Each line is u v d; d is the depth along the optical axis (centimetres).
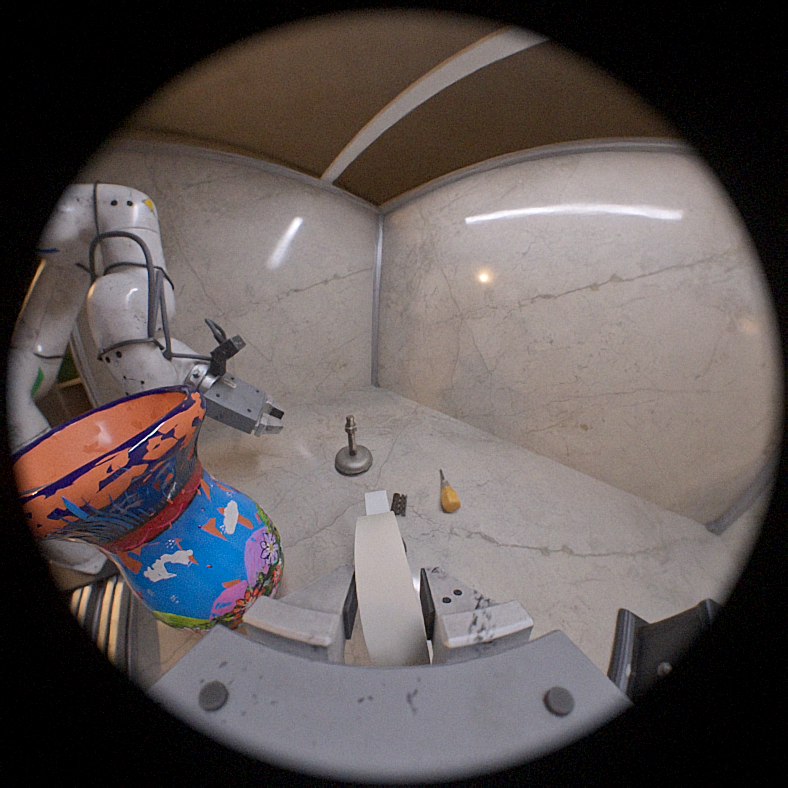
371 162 72.7
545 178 17.7
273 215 30.1
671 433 14.1
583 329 25.0
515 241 28.5
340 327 59.2
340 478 30.5
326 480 29.6
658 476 15.9
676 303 10.2
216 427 37.7
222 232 23.9
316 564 16.1
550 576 13.1
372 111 34.4
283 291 41.3
